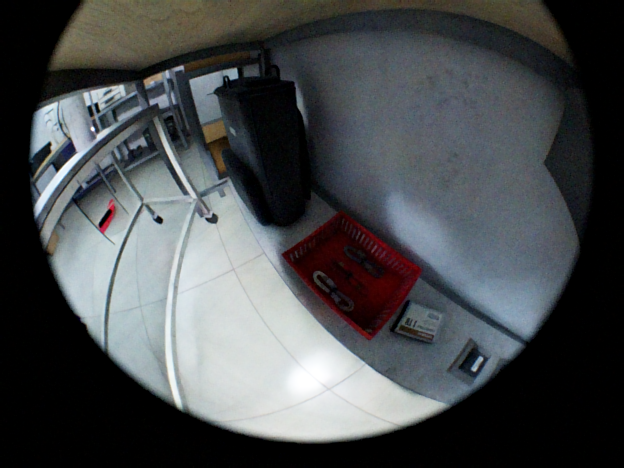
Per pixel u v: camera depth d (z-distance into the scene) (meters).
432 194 0.291
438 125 0.235
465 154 0.206
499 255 0.146
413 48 0.205
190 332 0.228
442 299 0.247
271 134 0.324
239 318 0.340
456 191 0.239
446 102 0.205
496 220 0.162
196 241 0.582
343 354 0.243
